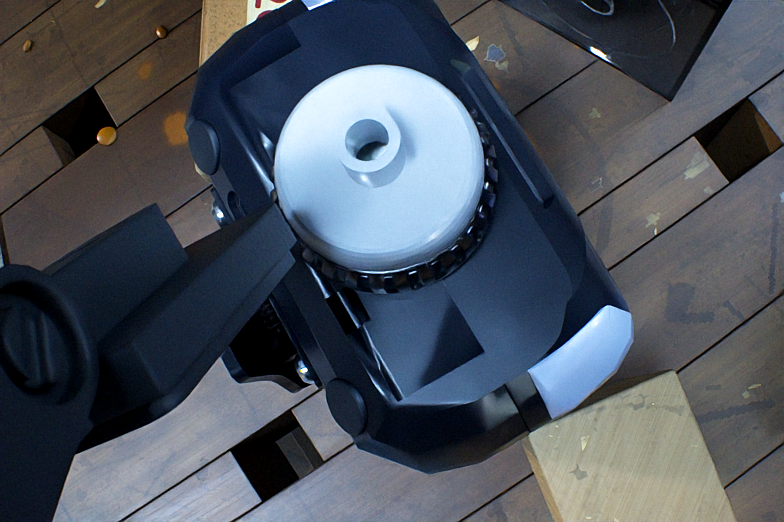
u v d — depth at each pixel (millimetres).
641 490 210
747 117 306
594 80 304
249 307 84
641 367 286
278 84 135
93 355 62
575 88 304
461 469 288
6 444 51
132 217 88
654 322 288
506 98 306
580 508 211
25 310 60
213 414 300
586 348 127
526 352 125
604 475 211
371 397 128
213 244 92
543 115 304
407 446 128
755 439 278
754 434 278
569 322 126
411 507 287
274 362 154
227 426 298
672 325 287
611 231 295
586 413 214
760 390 280
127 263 80
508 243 127
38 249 317
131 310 78
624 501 210
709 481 208
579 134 301
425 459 130
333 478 292
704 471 209
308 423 296
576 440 213
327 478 292
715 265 289
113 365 64
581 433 214
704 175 294
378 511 288
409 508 287
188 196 313
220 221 145
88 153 321
